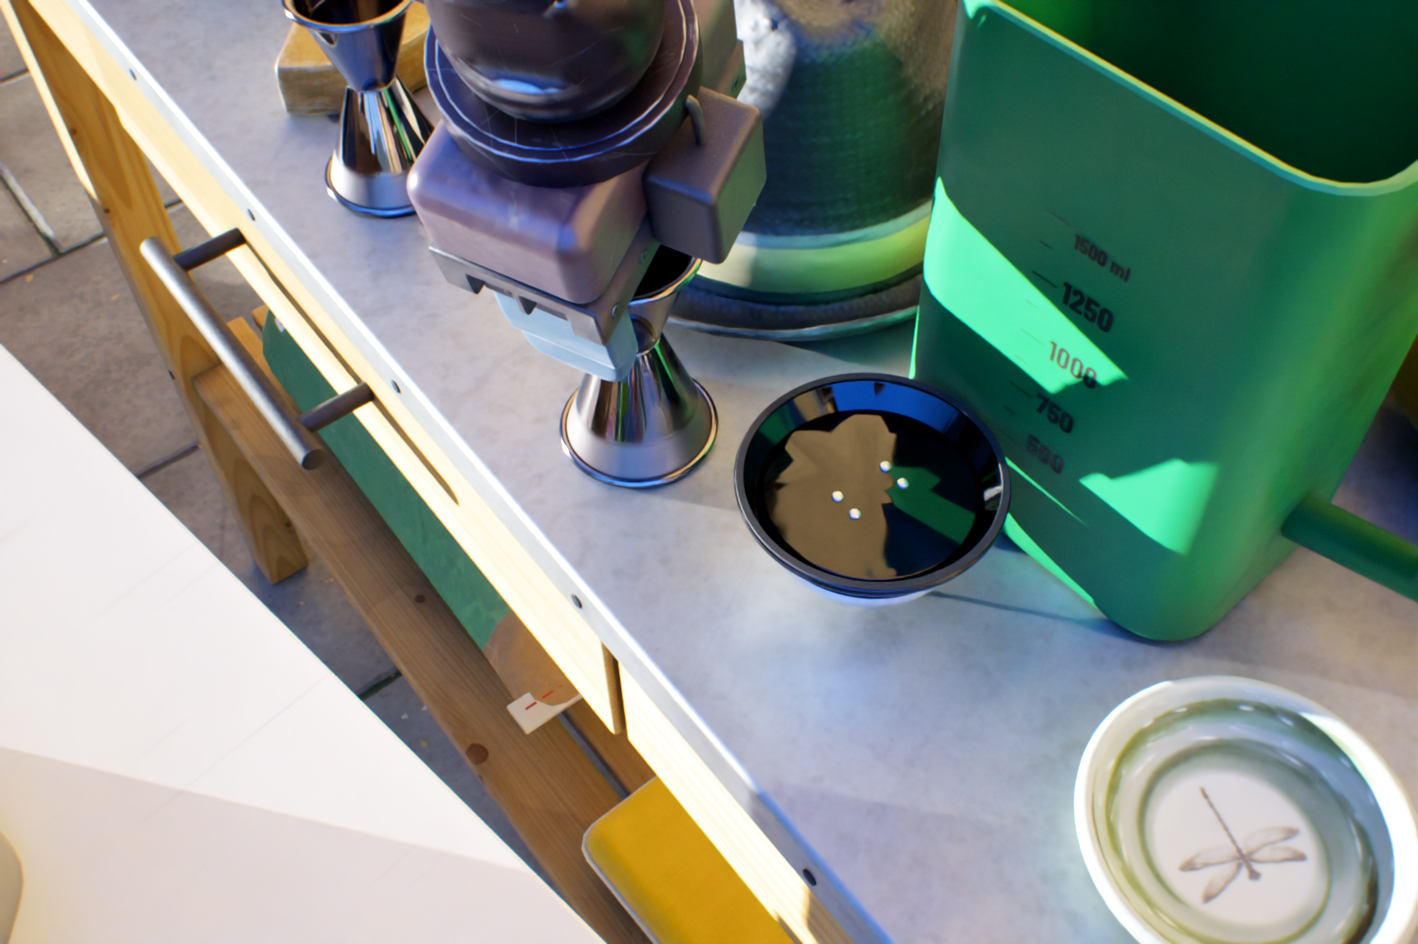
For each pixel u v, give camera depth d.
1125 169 0.360
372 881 0.561
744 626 0.476
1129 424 0.411
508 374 0.546
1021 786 0.439
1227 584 0.445
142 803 0.583
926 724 0.452
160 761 0.594
